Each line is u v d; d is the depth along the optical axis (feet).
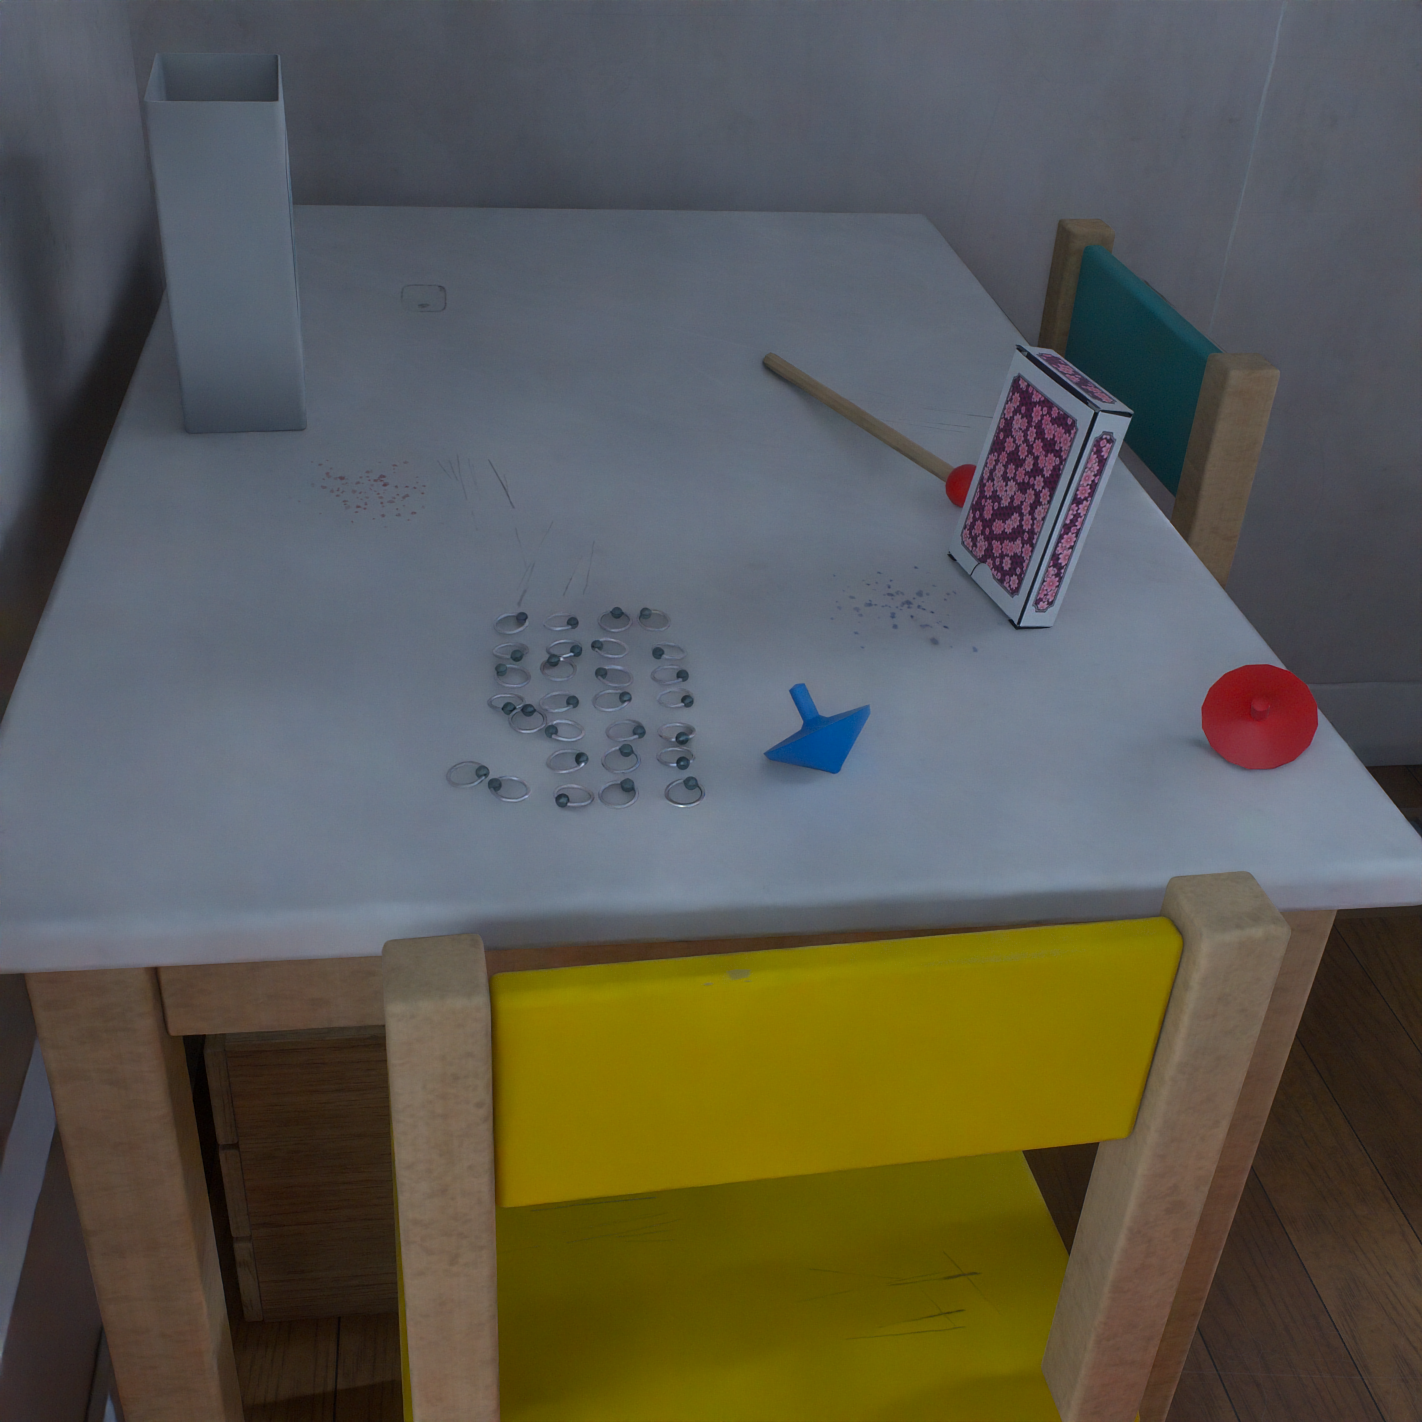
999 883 1.773
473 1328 1.727
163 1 3.423
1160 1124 1.754
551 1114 1.613
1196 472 3.002
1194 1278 2.298
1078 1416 2.031
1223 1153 2.159
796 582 2.292
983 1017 1.651
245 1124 2.886
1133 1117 1.782
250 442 2.567
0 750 1.867
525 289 3.203
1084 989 1.656
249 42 3.487
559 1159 1.650
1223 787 1.938
